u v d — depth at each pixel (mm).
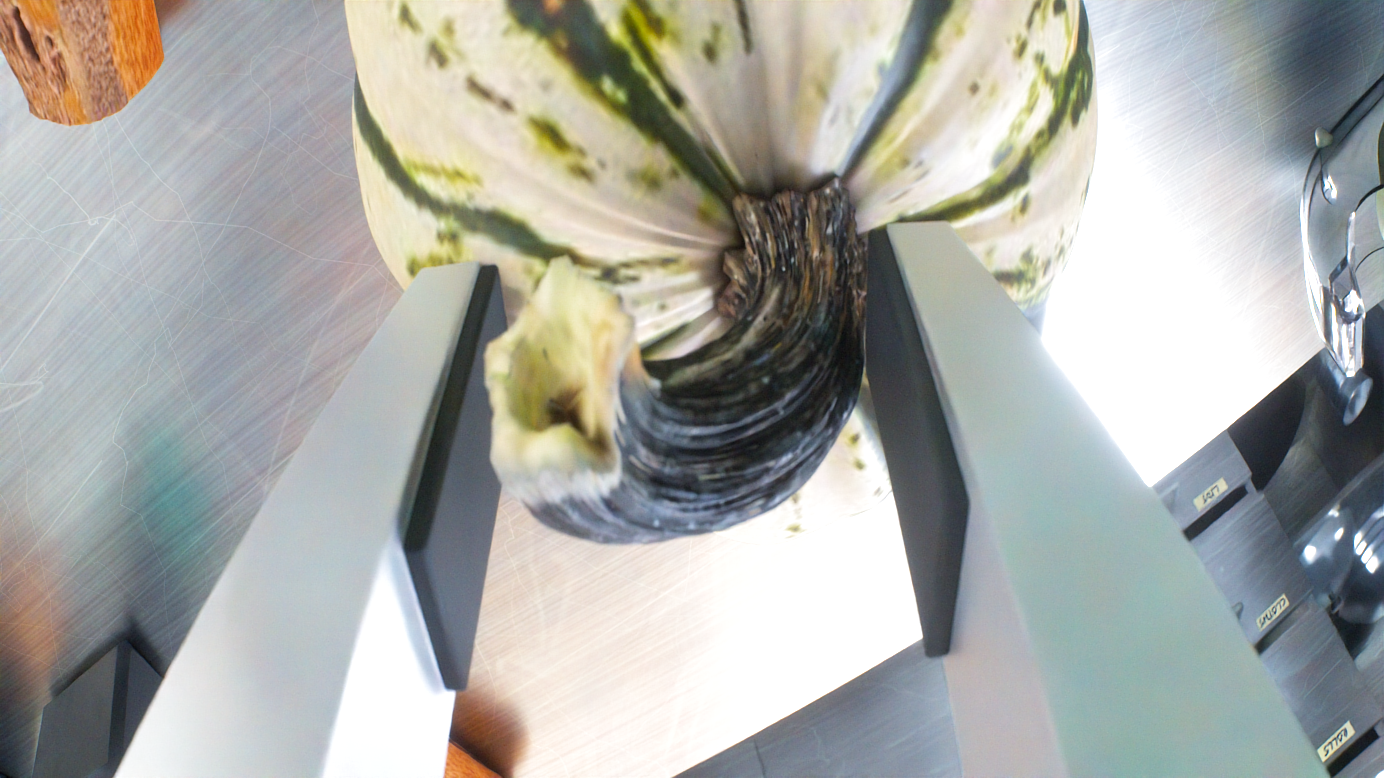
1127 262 211
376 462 65
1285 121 198
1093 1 164
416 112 81
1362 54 191
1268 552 1312
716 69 78
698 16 75
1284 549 1299
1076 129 99
